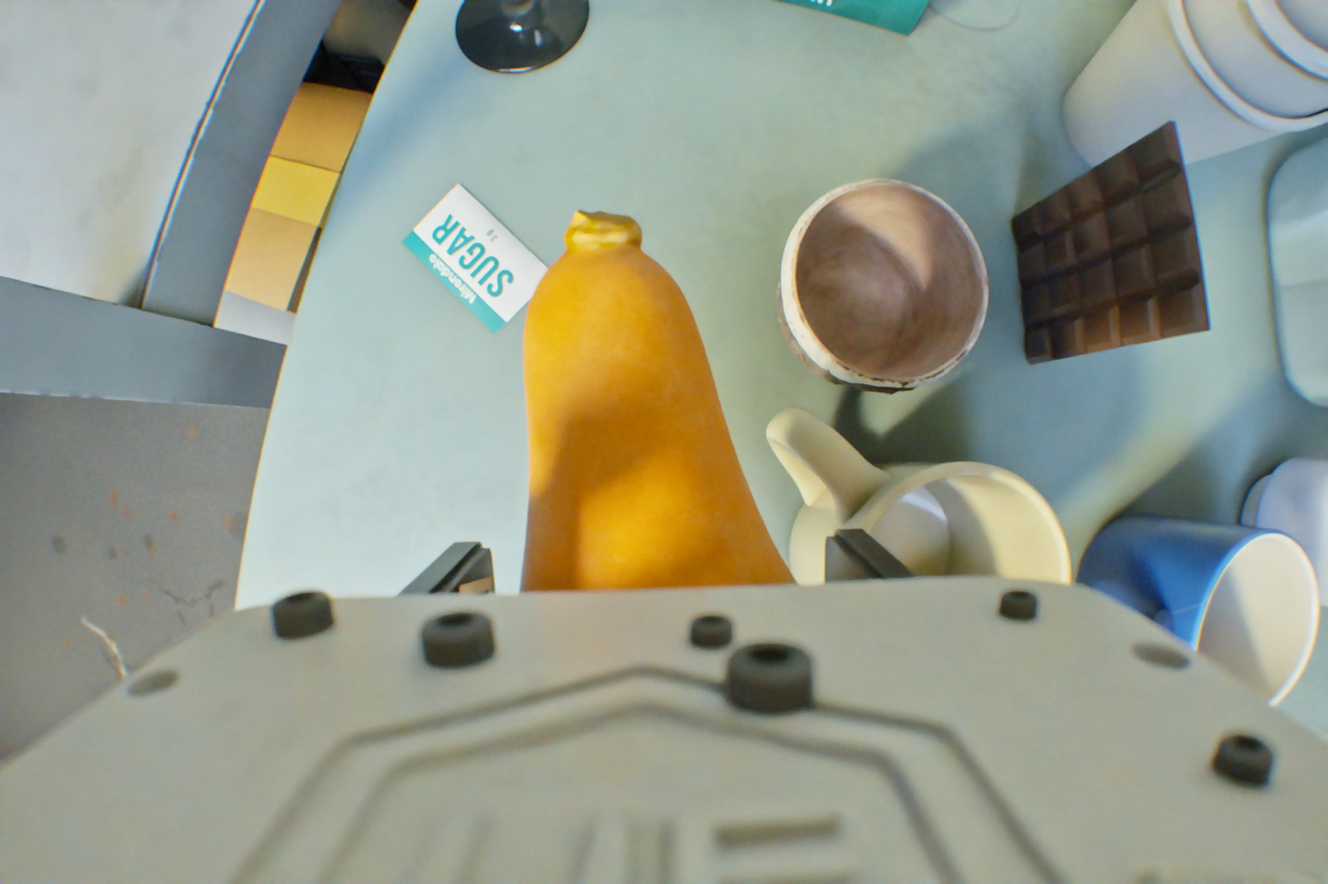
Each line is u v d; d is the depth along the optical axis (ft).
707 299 0.941
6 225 0.735
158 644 3.885
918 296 0.883
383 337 0.942
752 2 0.920
